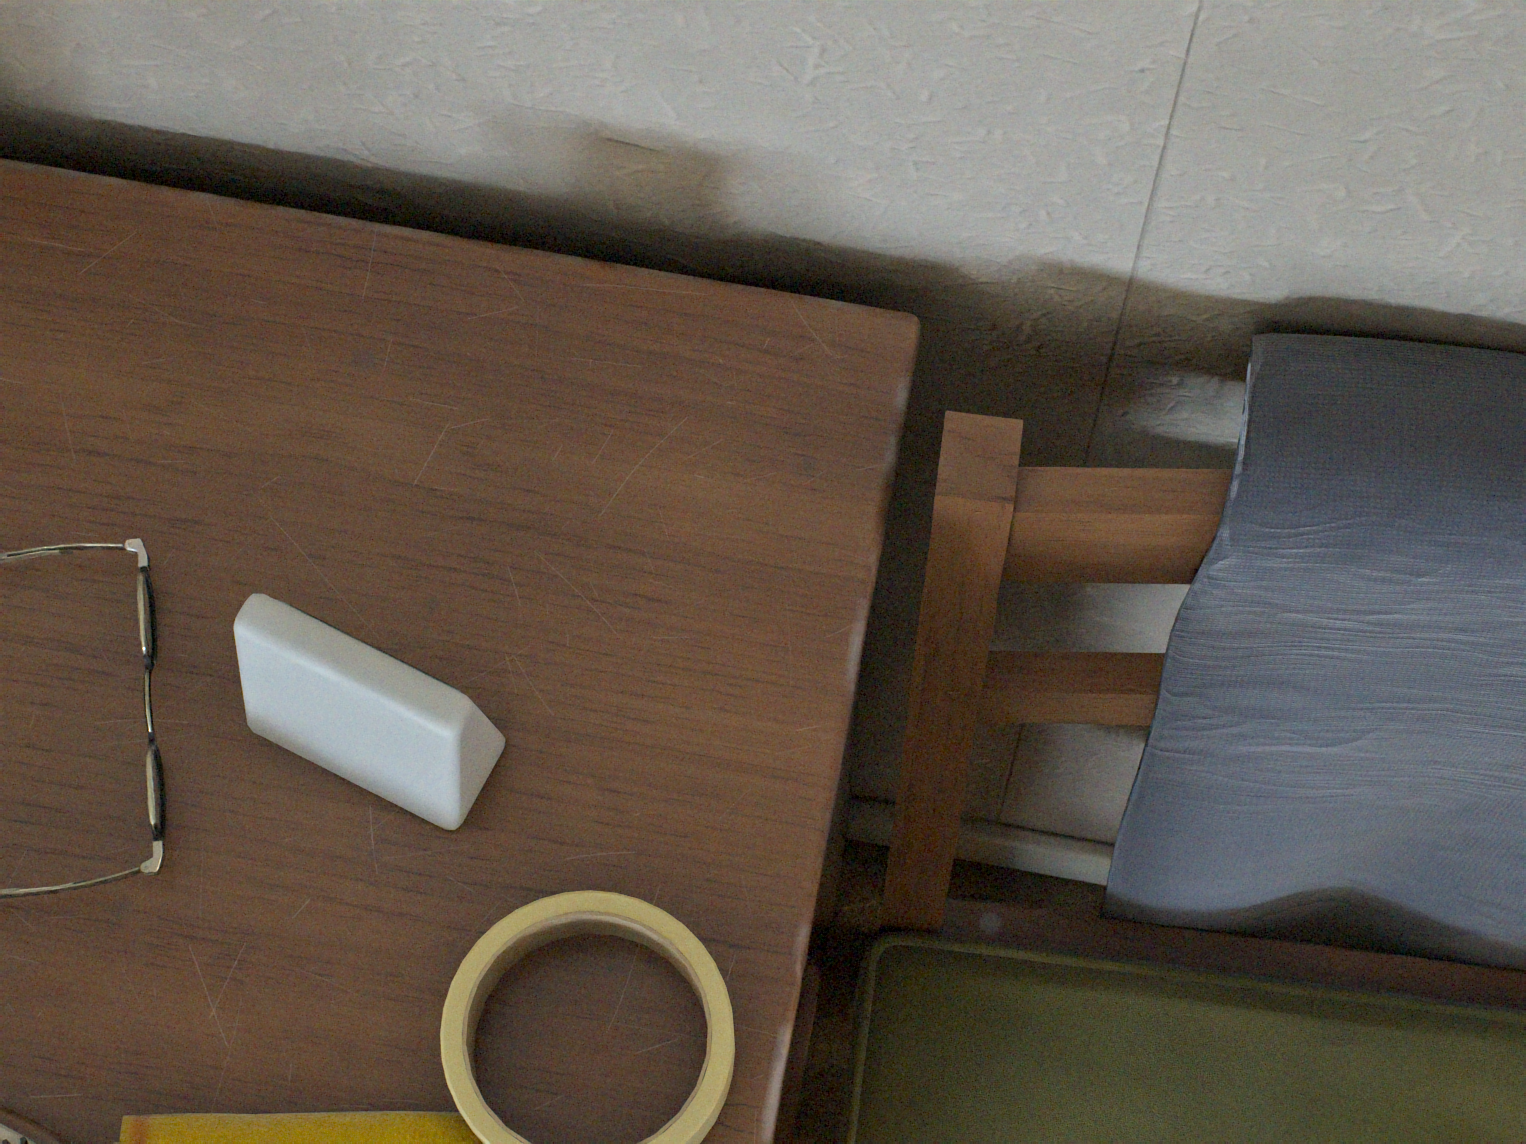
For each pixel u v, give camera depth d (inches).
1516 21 39.34
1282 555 46.99
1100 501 46.94
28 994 45.75
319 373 48.19
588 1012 45.67
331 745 45.63
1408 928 63.63
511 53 44.86
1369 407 46.82
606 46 44.15
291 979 45.80
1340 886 62.73
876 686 69.94
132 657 47.04
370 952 45.90
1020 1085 61.27
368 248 48.72
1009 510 46.77
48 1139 44.70
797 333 48.36
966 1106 61.21
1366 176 43.78
